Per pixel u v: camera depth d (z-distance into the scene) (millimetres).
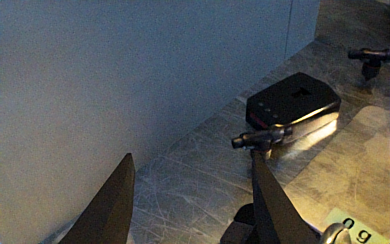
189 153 522
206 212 455
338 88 610
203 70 970
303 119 517
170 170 502
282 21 1143
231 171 498
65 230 424
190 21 856
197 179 490
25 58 617
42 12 603
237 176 492
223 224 443
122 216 135
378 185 453
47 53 640
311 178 463
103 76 748
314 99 543
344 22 653
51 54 647
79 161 802
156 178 494
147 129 915
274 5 1073
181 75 917
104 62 734
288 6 1129
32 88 649
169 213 456
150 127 919
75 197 841
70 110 727
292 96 549
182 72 914
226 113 576
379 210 429
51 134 720
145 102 867
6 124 644
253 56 1113
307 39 1316
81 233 116
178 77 912
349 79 625
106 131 820
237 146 464
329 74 636
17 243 779
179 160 514
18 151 684
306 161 506
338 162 479
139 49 784
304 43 1313
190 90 968
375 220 420
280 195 126
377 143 500
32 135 691
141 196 474
